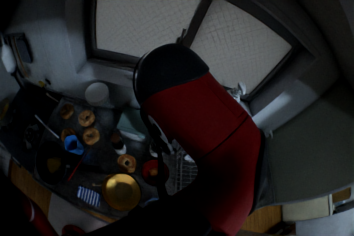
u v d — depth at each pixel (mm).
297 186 476
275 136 768
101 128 485
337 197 590
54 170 247
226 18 347
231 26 369
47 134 305
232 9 321
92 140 412
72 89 429
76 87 422
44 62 271
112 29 367
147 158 507
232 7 316
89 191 297
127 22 358
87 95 319
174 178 499
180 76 118
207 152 109
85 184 308
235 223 58
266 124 710
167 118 124
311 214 776
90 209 250
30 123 266
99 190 326
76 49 308
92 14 281
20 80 273
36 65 262
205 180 94
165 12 349
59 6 143
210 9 325
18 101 230
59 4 138
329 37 207
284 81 470
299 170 512
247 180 82
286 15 235
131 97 493
